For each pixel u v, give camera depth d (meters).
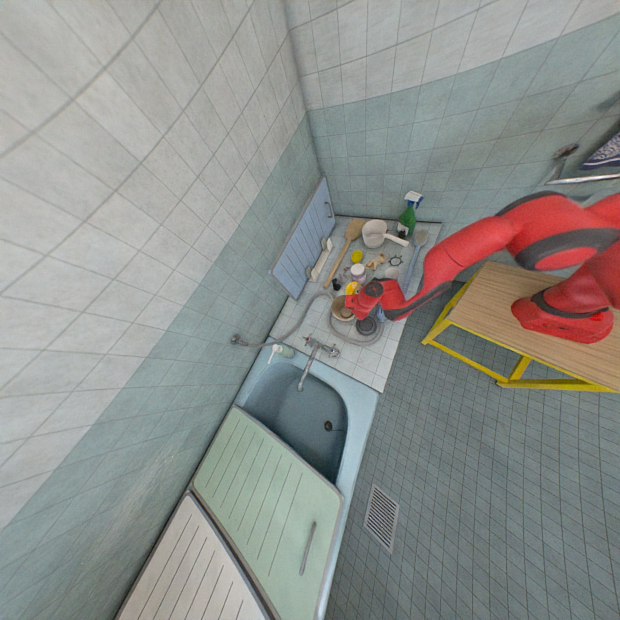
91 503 0.746
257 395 1.266
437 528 1.203
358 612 1.203
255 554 0.897
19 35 0.424
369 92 0.868
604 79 0.697
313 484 0.909
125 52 0.510
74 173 0.483
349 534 1.297
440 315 1.465
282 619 0.817
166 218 0.630
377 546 1.247
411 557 1.199
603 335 0.821
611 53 0.666
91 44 0.476
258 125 0.812
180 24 0.576
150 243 0.615
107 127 0.505
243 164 0.797
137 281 0.617
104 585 0.913
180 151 0.619
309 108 1.008
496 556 1.131
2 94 0.419
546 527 1.123
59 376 0.562
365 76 0.838
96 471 0.718
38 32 0.436
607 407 1.209
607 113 0.741
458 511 1.202
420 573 1.176
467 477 1.232
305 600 0.810
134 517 0.905
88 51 0.474
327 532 0.845
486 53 0.708
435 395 1.402
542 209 0.507
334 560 0.828
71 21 0.458
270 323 1.291
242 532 0.937
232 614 0.866
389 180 1.130
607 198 0.496
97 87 0.487
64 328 0.537
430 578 1.163
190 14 0.590
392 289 0.765
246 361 1.194
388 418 1.431
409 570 1.189
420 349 1.534
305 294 1.339
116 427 0.713
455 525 1.190
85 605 0.879
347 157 1.119
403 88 0.822
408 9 0.700
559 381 0.938
